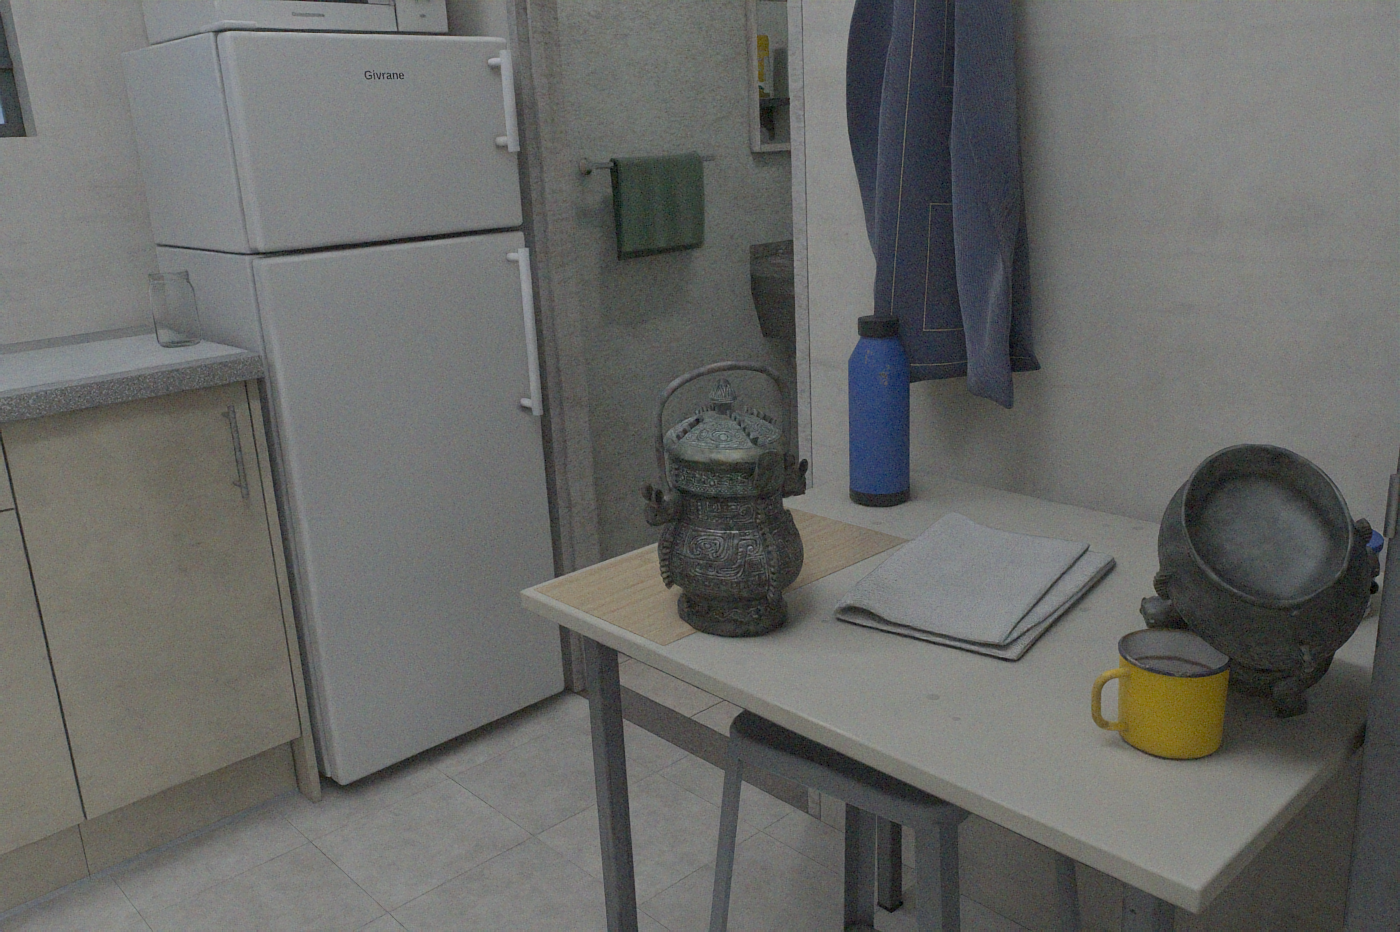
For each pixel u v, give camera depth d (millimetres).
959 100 1488
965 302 1543
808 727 1051
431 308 2243
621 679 2775
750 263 3666
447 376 2292
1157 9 1391
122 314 2438
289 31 2139
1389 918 975
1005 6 1392
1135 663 947
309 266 2063
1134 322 1500
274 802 2322
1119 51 1436
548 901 1983
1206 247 1411
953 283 1587
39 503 1880
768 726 1217
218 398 2046
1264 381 1396
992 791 920
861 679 1114
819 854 2074
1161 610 1003
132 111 2295
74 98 2311
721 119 3487
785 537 1204
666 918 1926
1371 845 972
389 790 2348
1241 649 907
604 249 3270
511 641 2513
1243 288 1390
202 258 2200
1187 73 1382
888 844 1880
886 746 993
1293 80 1300
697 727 2534
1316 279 1329
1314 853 1484
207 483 2058
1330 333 1331
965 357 1622
